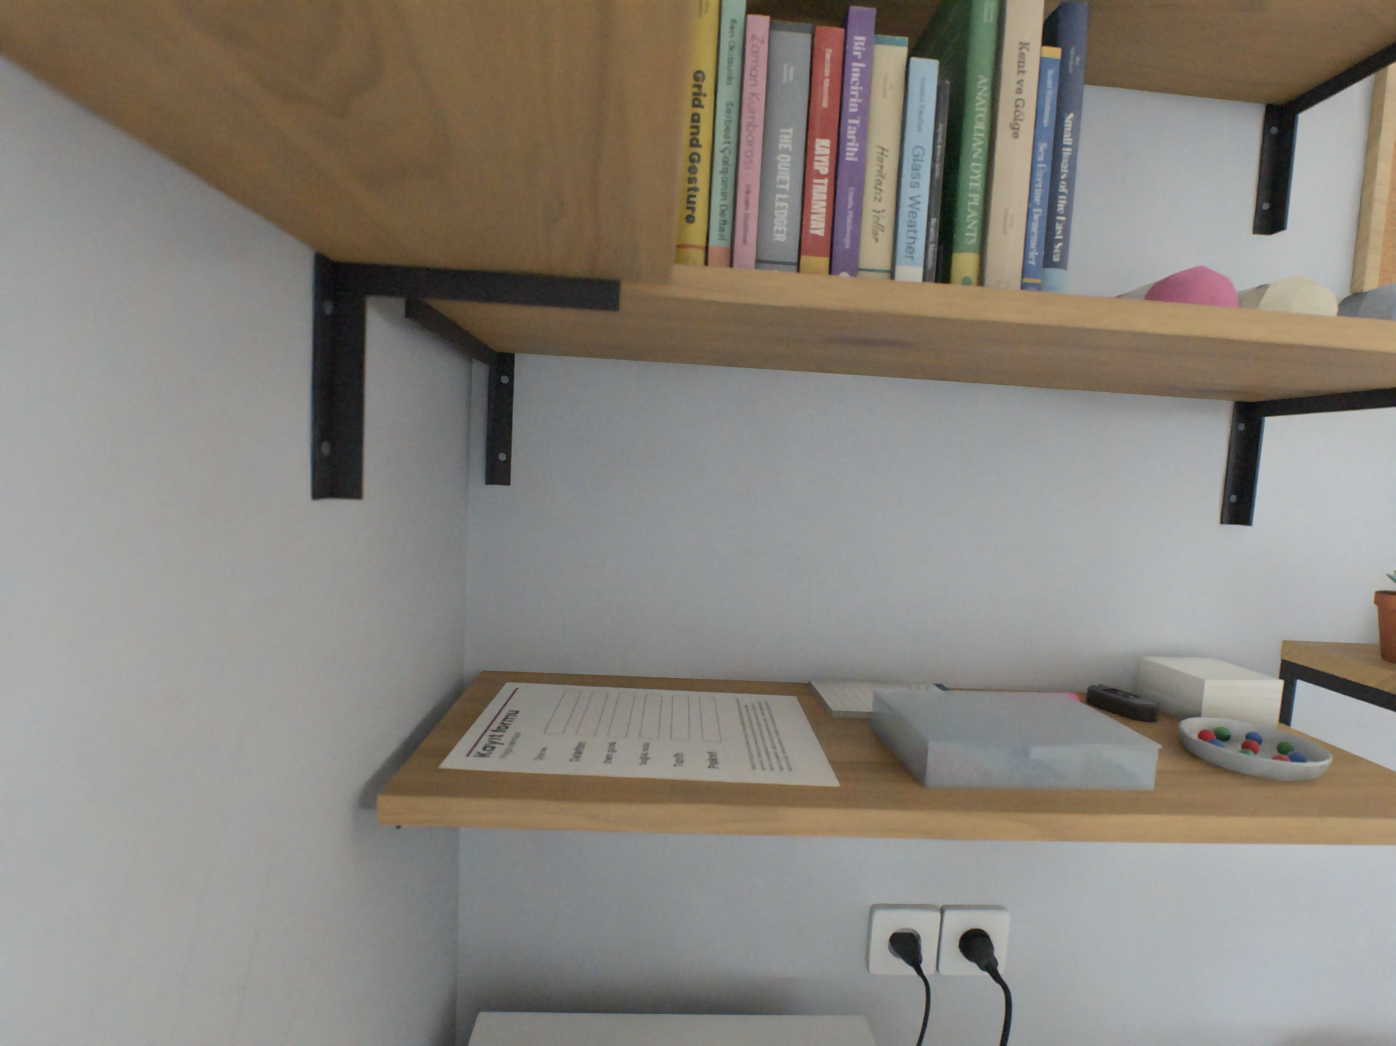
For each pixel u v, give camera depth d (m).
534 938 0.813
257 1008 0.377
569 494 0.769
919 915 0.822
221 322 0.319
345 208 0.322
